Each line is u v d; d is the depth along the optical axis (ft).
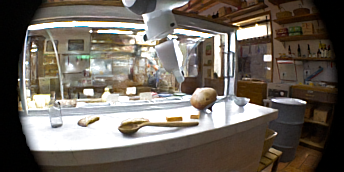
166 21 1.268
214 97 1.807
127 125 1.220
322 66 5.860
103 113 1.651
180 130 1.267
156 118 1.589
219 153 1.609
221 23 2.250
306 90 5.369
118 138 1.055
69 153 0.778
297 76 7.460
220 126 1.354
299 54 6.994
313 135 5.543
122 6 1.593
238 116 1.652
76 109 1.593
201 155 1.485
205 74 16.026
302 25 6.135
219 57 14.863
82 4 1.364
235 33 2.462
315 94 4.944
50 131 0.987
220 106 2.169
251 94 9.507
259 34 10.541
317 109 5.055
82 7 1.389
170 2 1.027
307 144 5.253
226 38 2.561
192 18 2.053
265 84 8.928
